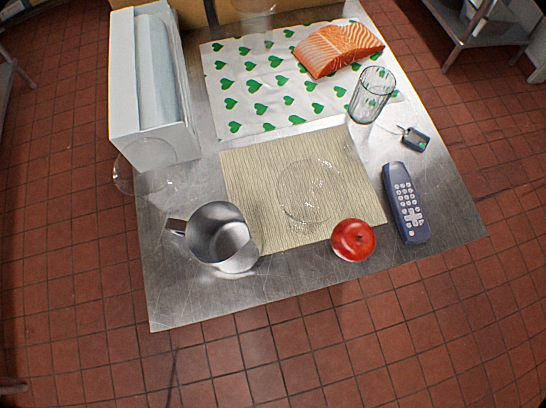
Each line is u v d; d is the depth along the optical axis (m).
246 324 1.272
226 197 0.513
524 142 1.597
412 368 1.195
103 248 1.395
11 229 1.432
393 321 1.267
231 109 0.578
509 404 1.110
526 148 1.582
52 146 1.612
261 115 0.572
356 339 1.244
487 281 1.318
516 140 1.601
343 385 1.179
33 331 1.250
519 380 1.147
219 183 0.523
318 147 0.542
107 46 1.897
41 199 1.492
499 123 1.643
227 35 0.657
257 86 0.598
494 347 1.210
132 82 0.463
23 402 1.124
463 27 1.584
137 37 0.522
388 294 1.309
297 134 0.552
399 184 0.495
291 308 1.294
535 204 1.455
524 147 1.584
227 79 0.606
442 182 0.520
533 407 1.085
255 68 0.616
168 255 0.478
